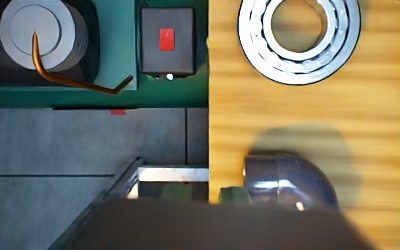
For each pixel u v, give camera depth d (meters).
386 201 0.396
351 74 0.382
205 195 1.222
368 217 0.399
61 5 0.560
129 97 0.872
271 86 0.385
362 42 0.378
